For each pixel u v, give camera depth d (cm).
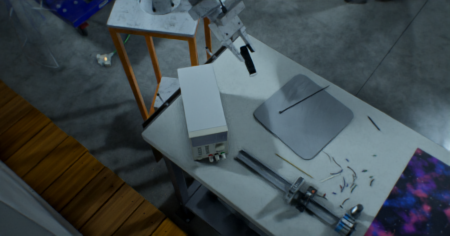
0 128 214.3
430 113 232.1
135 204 193.2
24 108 220.5
